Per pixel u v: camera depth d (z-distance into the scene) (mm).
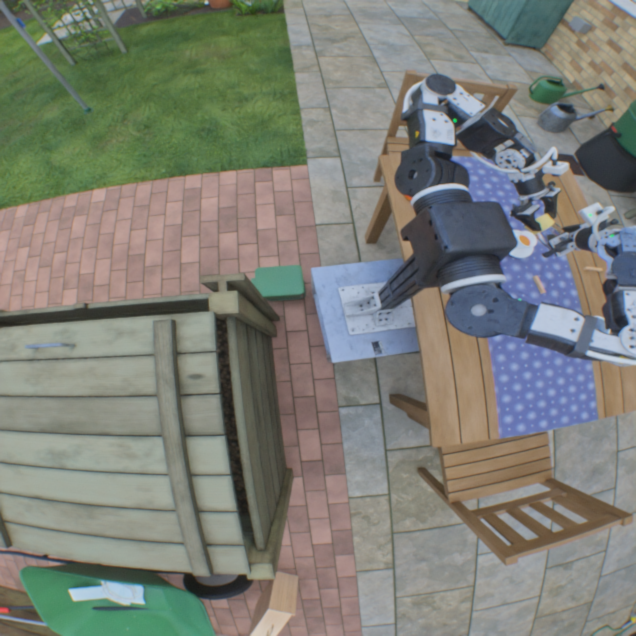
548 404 882
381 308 1069
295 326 1667
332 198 1807
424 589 1373
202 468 716
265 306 1236
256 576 672
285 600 1158
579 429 1550
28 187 1859
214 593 1100
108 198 1823
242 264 1731
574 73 1998
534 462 1108
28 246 1773
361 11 2305
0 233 1794
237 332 883
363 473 1525
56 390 749
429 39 2184
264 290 1498
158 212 1797
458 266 468
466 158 1042
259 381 1127
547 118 1838
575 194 1023
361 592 1377
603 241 427
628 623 1183
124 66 2119
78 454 717
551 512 850
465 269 460
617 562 1351
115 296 1701
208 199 1810
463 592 1361
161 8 2394
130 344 772
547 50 2126
